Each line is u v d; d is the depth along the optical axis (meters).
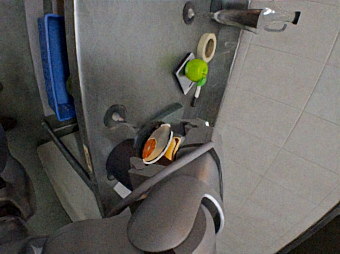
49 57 0.636
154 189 0.103
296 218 0.723
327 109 0.525
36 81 0.785
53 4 0.683
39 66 0.759
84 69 0.282
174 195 0.089
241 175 0.855
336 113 0.509
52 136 0.840
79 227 0.074
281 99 0.620
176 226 0.070
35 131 0.949
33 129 0.934
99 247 0.064
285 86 0.596
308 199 0.660
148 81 0.440
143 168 0.165
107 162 0.428
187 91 0.613
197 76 0.496
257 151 0.756
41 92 0.820
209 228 0.072
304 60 0.525
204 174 0.117
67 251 0.059
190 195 0.090
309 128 0.584
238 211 0.948
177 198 0.087
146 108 0.482
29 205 0.432
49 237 0.071
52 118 1.017
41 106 0.927
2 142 0.371
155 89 0.479
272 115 0.663
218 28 0.643
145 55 0.391
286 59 0.562
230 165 0.879
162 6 0.363
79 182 0.772
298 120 0.603
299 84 0.562
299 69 0.546
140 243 0.065
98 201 0.506
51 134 0.852
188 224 0.072
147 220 0.074
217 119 0.837
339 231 2.196
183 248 0.062
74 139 1.053
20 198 0.370
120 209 0.098
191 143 0.145
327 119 0.534
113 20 0.285
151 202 0.087
